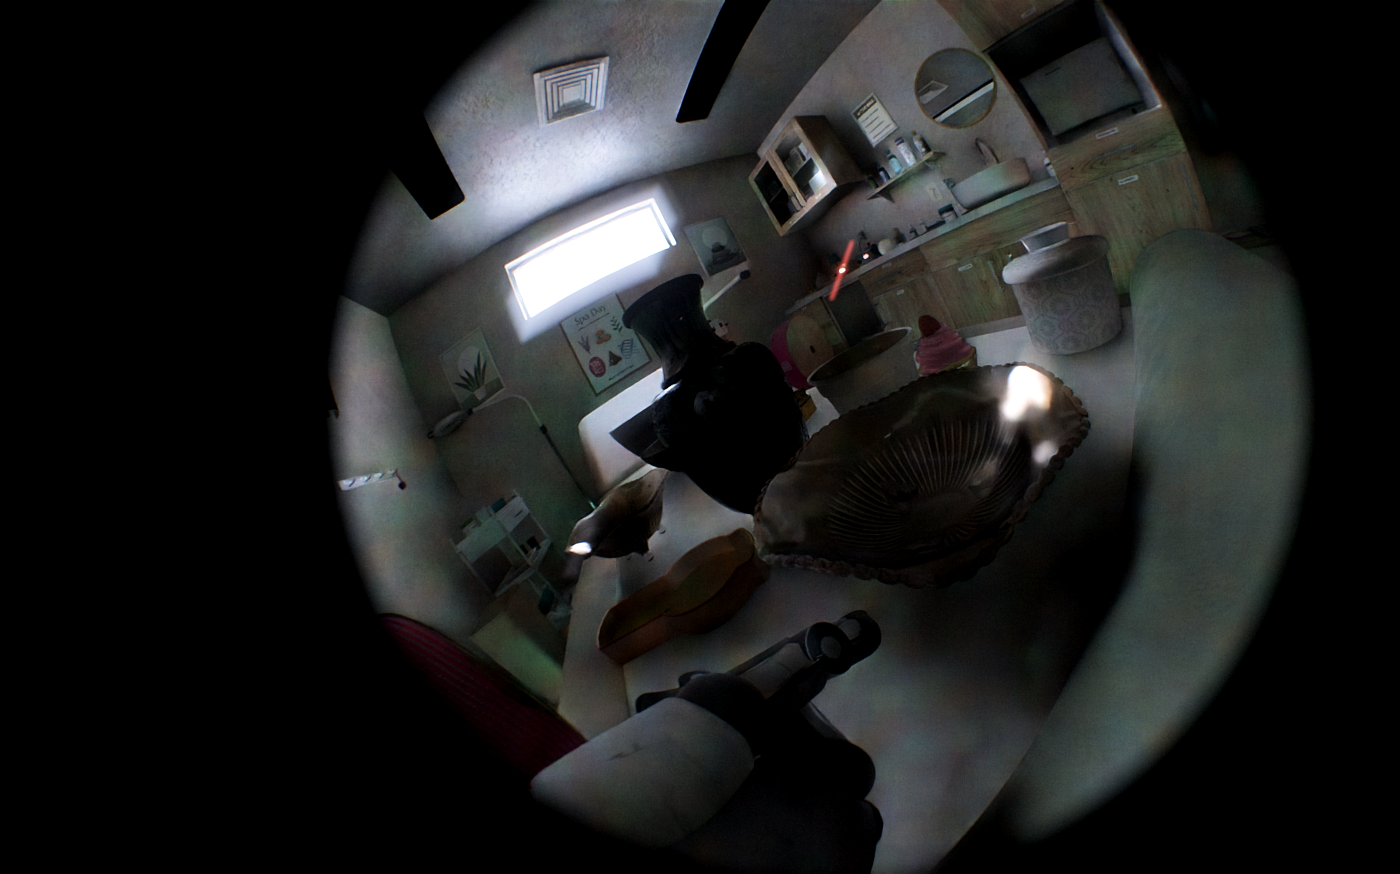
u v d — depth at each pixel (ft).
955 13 2.109
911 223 6.599
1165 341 0.344
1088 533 0.370
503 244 4.810
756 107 6.072
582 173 4.928
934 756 0.217
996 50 2.269
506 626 2.512
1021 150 4.067
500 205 3.906
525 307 5.405
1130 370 0.600
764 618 0.552
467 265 4.331
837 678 0.373
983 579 0.417
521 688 0.210
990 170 3.489
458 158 2.278
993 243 3.992
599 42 2.289
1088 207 2.715
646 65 3.248
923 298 5.437
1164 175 1.813
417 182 1.858
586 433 3.589
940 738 0.235
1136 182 2.109
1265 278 0.185
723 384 0.703
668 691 0.195
